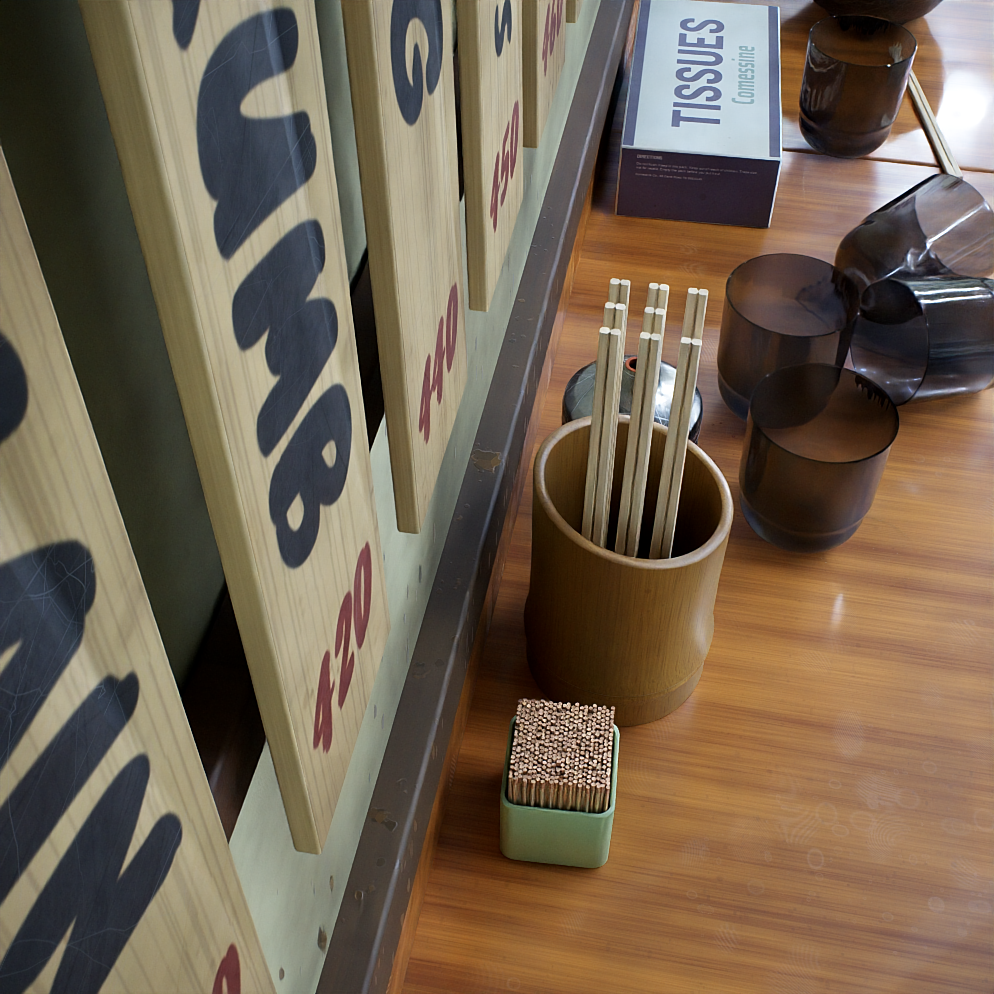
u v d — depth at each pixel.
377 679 0.527
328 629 0.299
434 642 0.605
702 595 0.637
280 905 0.422
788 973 0.603
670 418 0.571
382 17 0.281
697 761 0.679
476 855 0.642
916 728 0.694
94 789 0.185
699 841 0.648
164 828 0.213
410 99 0.314
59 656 0.169
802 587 0.758
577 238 0.924
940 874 0.637
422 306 0.354
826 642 0.731
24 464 0.154
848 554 0.775
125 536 0.184
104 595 0.180
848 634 0.735
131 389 0.251
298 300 0.248
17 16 0.192
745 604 0.749
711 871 0.637
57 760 0.172
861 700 0.705
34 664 0.163
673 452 0.585
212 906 0.242
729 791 0.667
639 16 1.092
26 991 0.171
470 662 0.671
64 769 0.174
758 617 0.743
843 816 0.658
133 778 0.198
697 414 0.736
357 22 0.276
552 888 0.631
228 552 0.241
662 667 0.660
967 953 0.610
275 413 0.243
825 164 1.053
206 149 0.196
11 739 0.159
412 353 0.349
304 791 0.298
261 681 0.269
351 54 0.281
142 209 0.188
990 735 0.691
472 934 0.615
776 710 0.701
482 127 0.408
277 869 0.412
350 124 0.375
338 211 0.267
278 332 0.239
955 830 0.653
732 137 0.968
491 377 0.724
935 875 0.637
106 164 0.227
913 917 0.622
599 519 0.624
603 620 0.631
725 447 0.835
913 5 1.151
